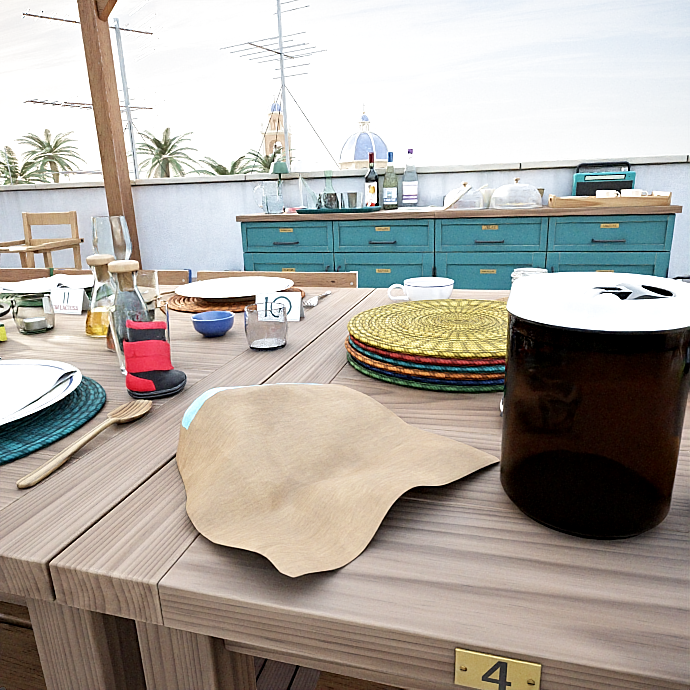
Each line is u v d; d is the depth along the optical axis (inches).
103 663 17.90
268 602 12.61
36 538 15.30
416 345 25.74
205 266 135.00
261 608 12.64
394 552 14.20
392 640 11.86
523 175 109.67
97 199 138.06
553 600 12.38
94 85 120.95
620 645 11.11
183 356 32.20
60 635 17.75
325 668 16.10
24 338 37.73
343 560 13.87
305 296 49.41
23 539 15.28
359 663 12.30
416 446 19.05
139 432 21.98
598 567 13.39
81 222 141.26
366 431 20.39
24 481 17.94
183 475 18.03
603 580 12.94
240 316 42.23
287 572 12.56
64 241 126.36
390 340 27.02
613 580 12.93
